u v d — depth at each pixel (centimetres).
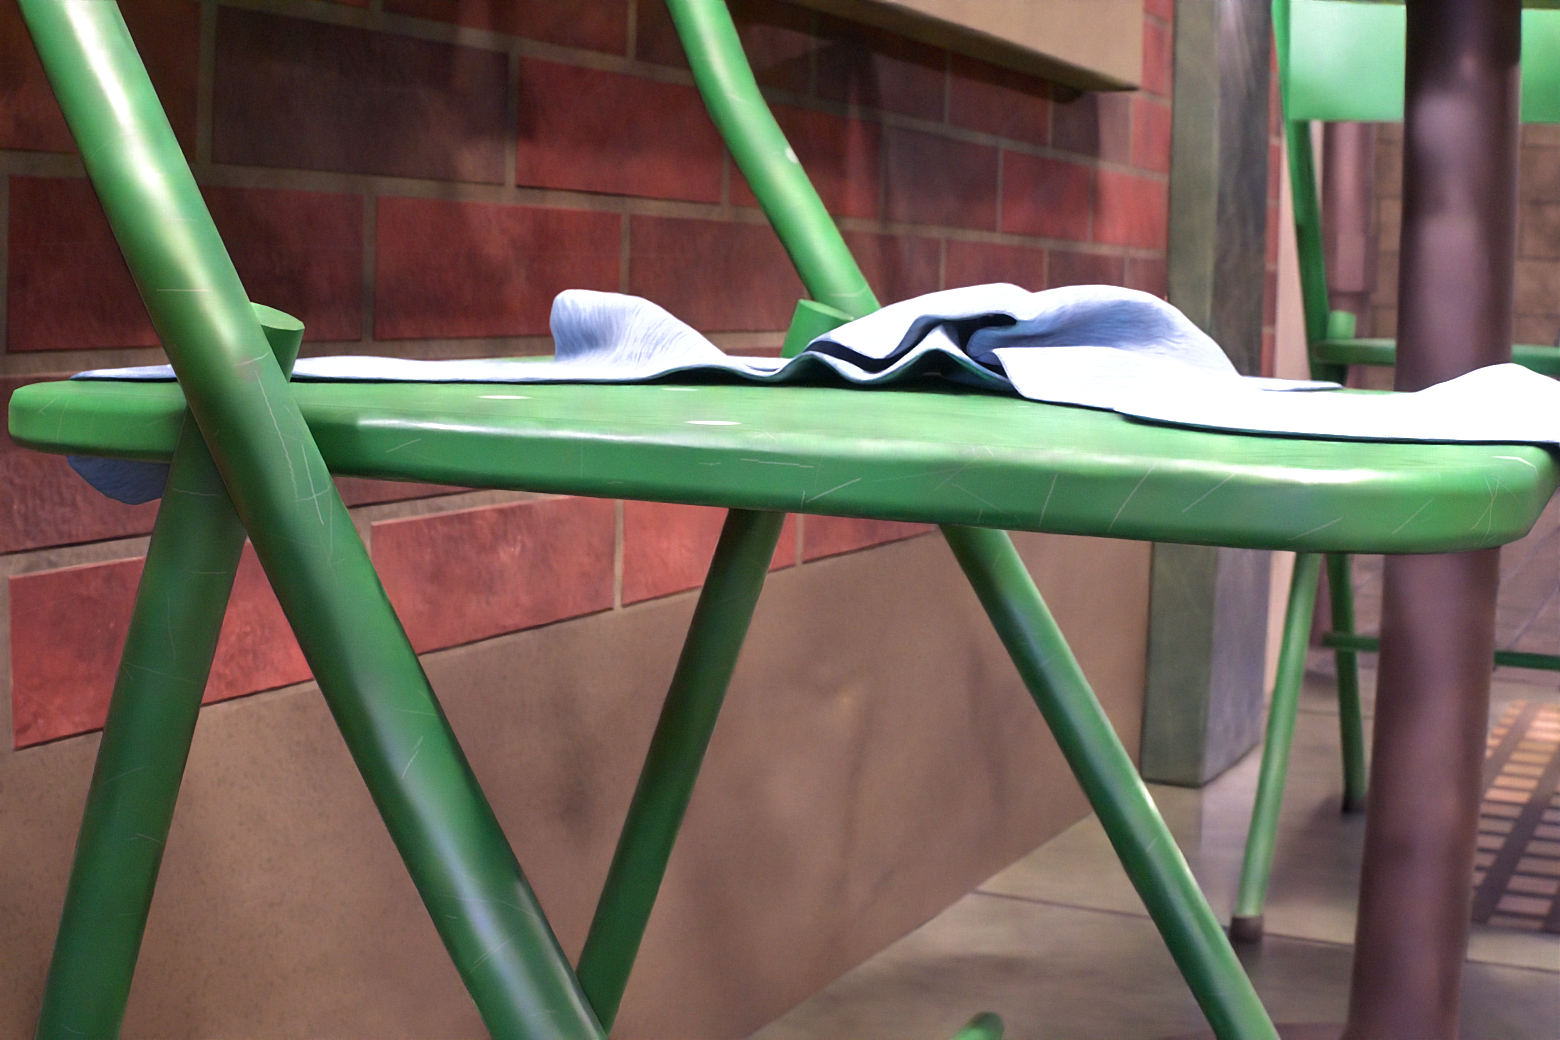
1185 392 57.6
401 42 94.3
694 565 123.3
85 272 77.8
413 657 44.2
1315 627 256.4
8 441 75.0
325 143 90.2
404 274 96.2
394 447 45.4
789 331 78.6
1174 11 201.6
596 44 109.3
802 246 79.9
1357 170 249.4
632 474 42.9
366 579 44.0
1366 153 249.7
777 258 129.8
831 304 79.7
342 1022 95.7
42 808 77.7
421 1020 101.5
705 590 80.9
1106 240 187.5
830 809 143.0
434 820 42.7
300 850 92.3
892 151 144.1
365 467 45.9
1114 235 189.5
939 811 161.2
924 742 157.3
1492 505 38.2
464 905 42.5
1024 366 57.5
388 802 43.1
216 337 44.4
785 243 80.5
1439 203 106.4
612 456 43.0
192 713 49.5
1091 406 53.0
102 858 49.7
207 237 45.2
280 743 90.6
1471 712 109.0
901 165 145.7
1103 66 168.2
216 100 83.6
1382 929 111.2
